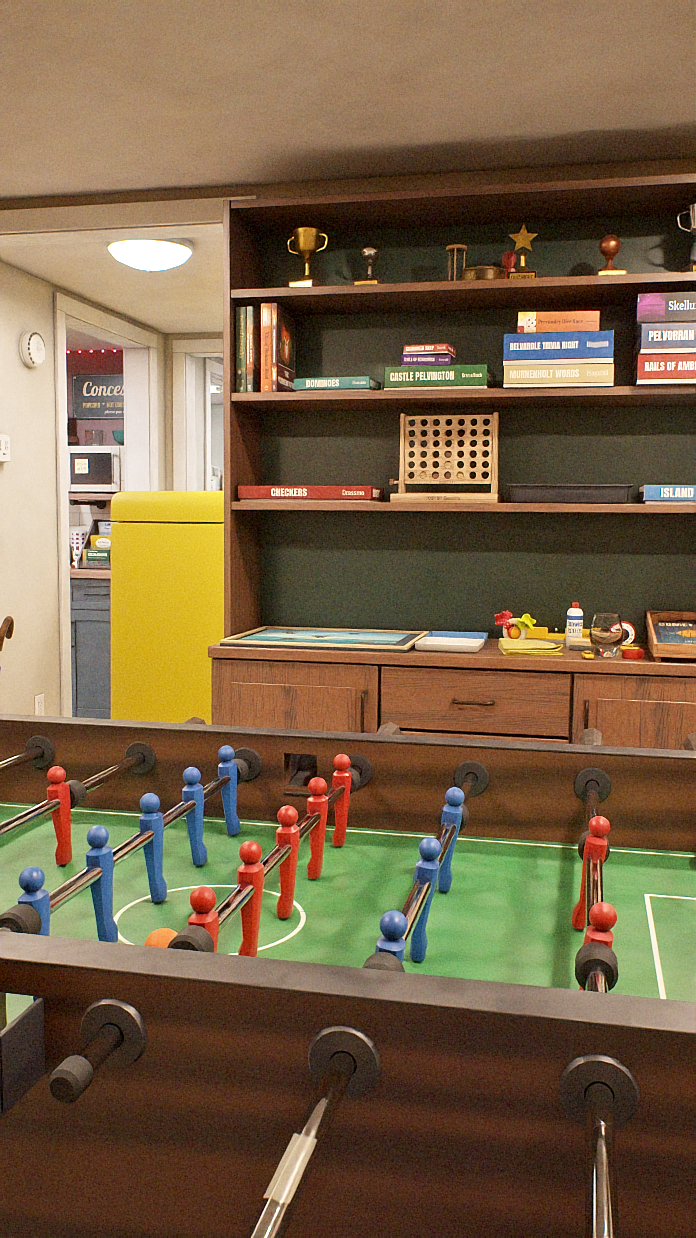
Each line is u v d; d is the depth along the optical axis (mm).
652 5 1968
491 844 1312
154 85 2355
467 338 2946
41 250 3827
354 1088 633
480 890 1149
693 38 2101
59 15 2030
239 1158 659
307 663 2723
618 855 1274
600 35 2092
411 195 2679
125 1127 674
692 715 2525
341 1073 610
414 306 2894
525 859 1255
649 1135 601
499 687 2621
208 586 4450
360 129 2609
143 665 4628
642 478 2880
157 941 930
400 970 749
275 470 3101
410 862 1240
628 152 2753
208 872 1199
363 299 2808
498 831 1339
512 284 2646
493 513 2976
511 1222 624
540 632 2935
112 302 4744
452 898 1124
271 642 2743
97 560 5747
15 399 4128
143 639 4618
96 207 3141
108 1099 675
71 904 1096
